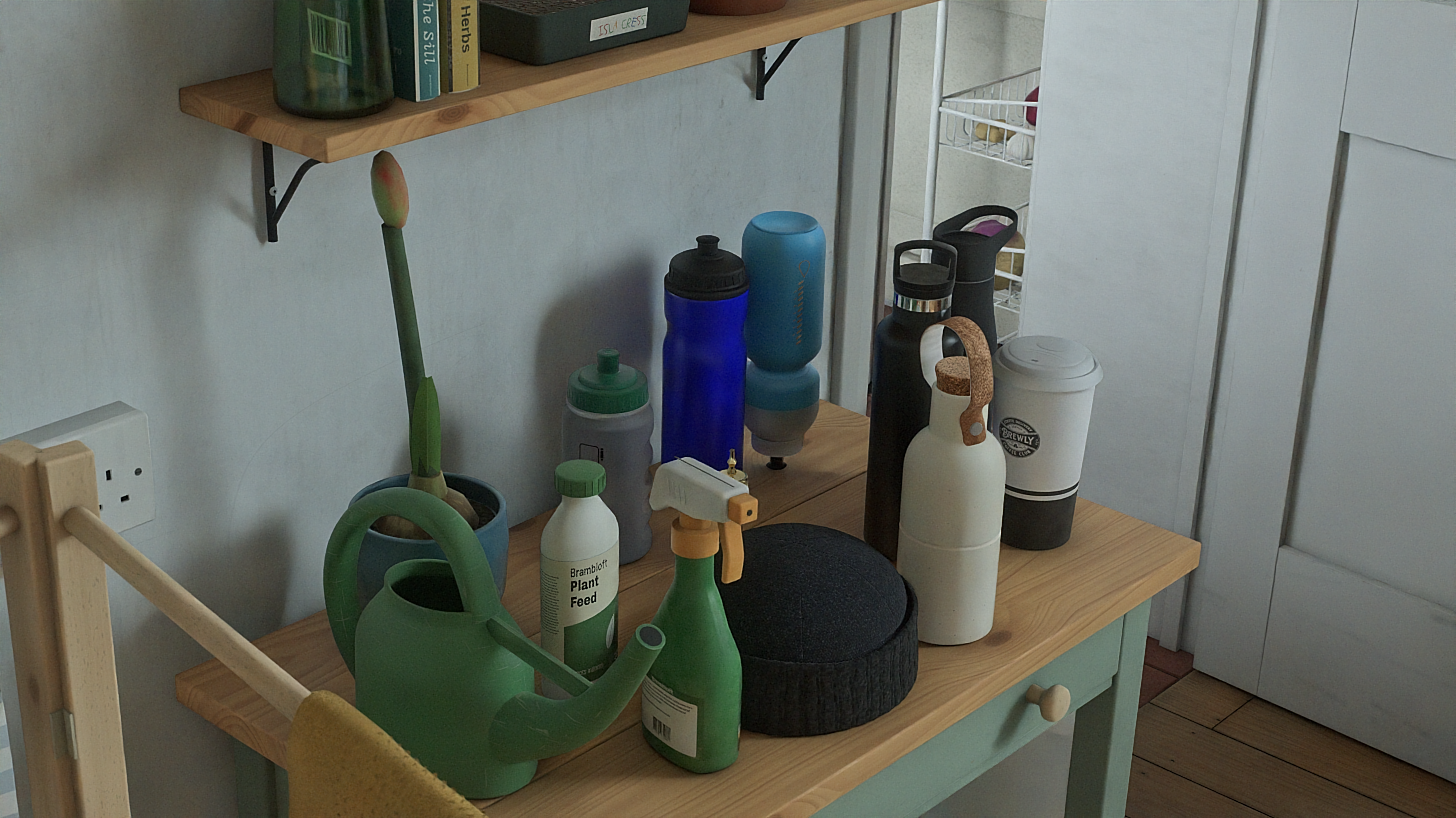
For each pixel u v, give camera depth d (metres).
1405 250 2.711
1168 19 2.887
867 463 2.038
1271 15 2.784
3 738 1.303
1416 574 2.829
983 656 1.724
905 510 1.716
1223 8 2.827
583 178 1.880
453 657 1.488
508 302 1.856
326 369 1.725
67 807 1.362
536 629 1.743
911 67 4.097
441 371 1.821
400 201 1.565
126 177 1.532
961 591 1.716
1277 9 2.776
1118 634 1.895
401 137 1.491
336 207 1.683
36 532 1.284
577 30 1.625
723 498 1.467
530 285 1.870
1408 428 2.778
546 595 1.606
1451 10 2.567
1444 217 2.662
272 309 1.666
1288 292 2.830
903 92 4.127
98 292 1.543
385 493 1.521
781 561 1.634
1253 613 3.010
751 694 1.602
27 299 1.501
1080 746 1.974
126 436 1.556
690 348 1.890
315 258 1.683
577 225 1.892
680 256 1.888
